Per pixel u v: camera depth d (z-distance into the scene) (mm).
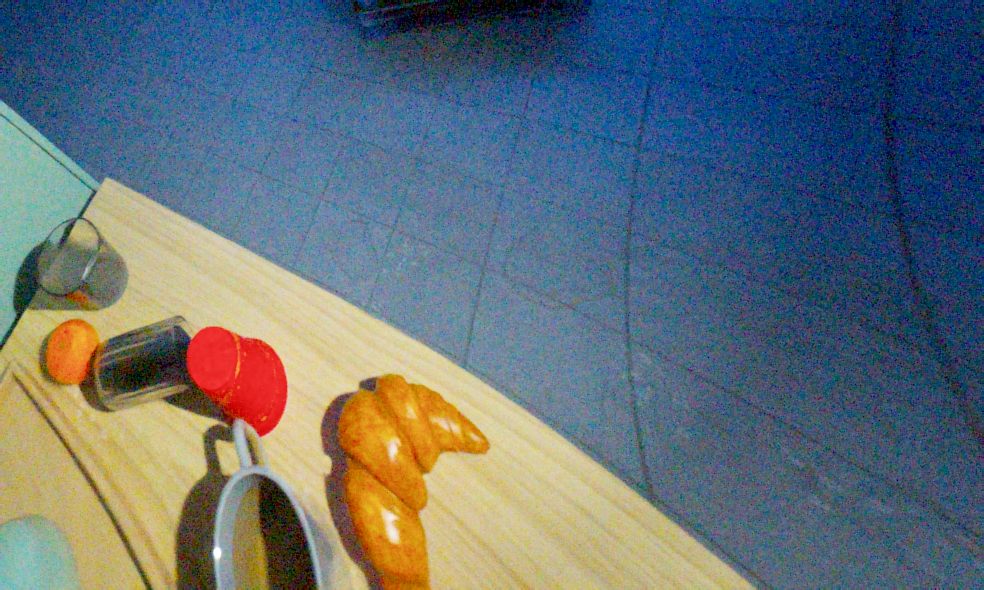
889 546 1074
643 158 1344
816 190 1261
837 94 1344
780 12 1458
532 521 484
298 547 514
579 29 1577
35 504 619
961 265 1195
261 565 519
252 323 628
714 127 1347
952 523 1081
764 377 1146
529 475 492
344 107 1728
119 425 625
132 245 754
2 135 781
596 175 1351
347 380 560
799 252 1217
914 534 1077
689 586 463
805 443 1113
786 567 1072
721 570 464
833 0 1452
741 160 1304
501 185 1410
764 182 1278
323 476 531
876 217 1232
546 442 497
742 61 1412
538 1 1647
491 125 1510
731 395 1142
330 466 532
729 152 1315
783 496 1095
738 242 1234
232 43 2098
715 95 1383
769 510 1091
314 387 568
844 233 1224
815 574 1069
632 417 1145
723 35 1455
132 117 2083
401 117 1630
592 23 1574
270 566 516
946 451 1105
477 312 1278
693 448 1121
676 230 1259
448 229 1398
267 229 1592
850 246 1215
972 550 1072
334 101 1756
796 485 1098
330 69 1837
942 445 1108
